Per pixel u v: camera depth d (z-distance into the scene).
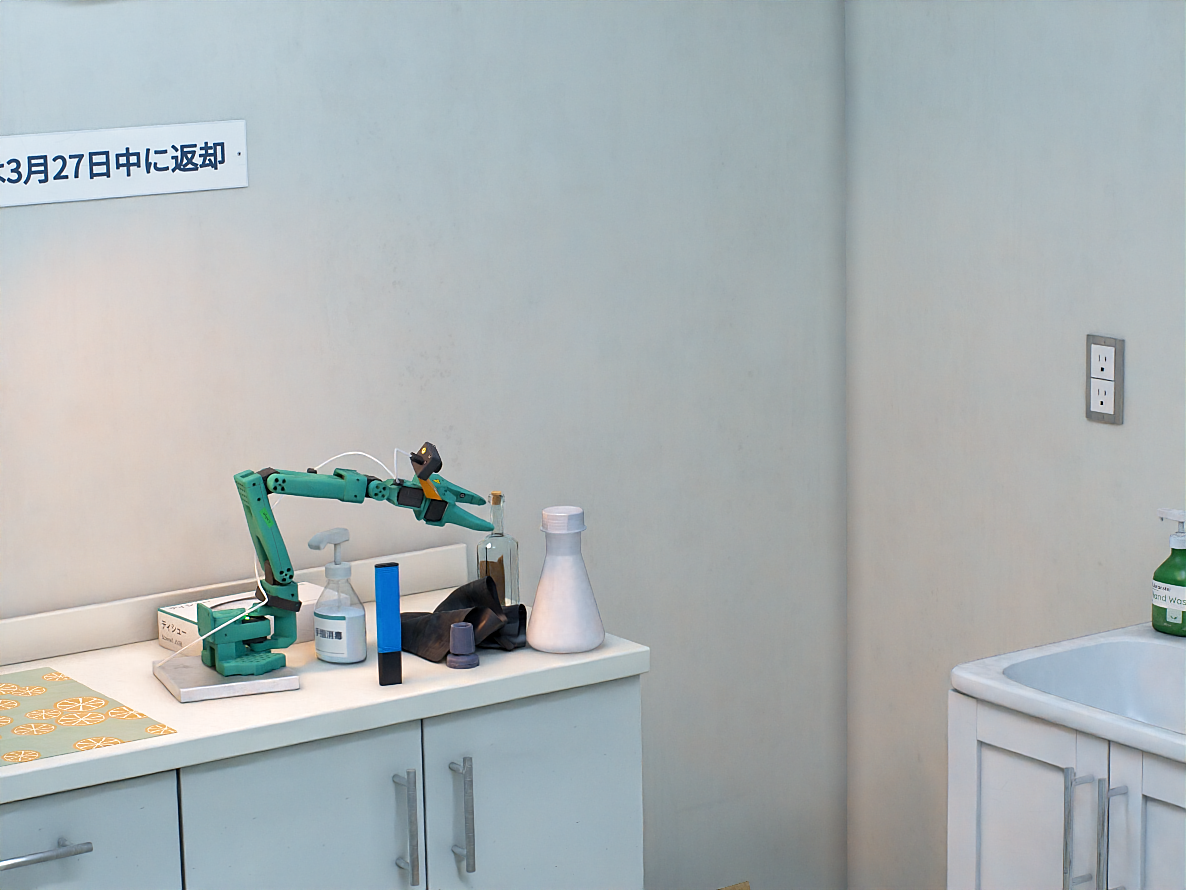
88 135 3.714
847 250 4.466
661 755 4.402
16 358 3.703
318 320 3.950
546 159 4.127
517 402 4.158
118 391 3.792
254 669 3.595
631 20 4.178
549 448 4.202
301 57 3.878
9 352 3.696
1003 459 4.228
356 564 4.017
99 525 3.804
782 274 4.404
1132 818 3.471
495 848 3.696
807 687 4.551
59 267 3.719
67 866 3.348
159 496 3.849
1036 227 4.111
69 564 3.787
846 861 4.651
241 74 3.830
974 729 3.692
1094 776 3.517
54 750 3.350
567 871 3.768
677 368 4.315
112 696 3.579
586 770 3.762
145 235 3.783
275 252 3.897
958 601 4.350
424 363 4.058
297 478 3.601
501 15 4.050
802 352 4.448
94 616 3.796
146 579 3.855
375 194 3.974
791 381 4.444
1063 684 3.795
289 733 3.472
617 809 3.800
